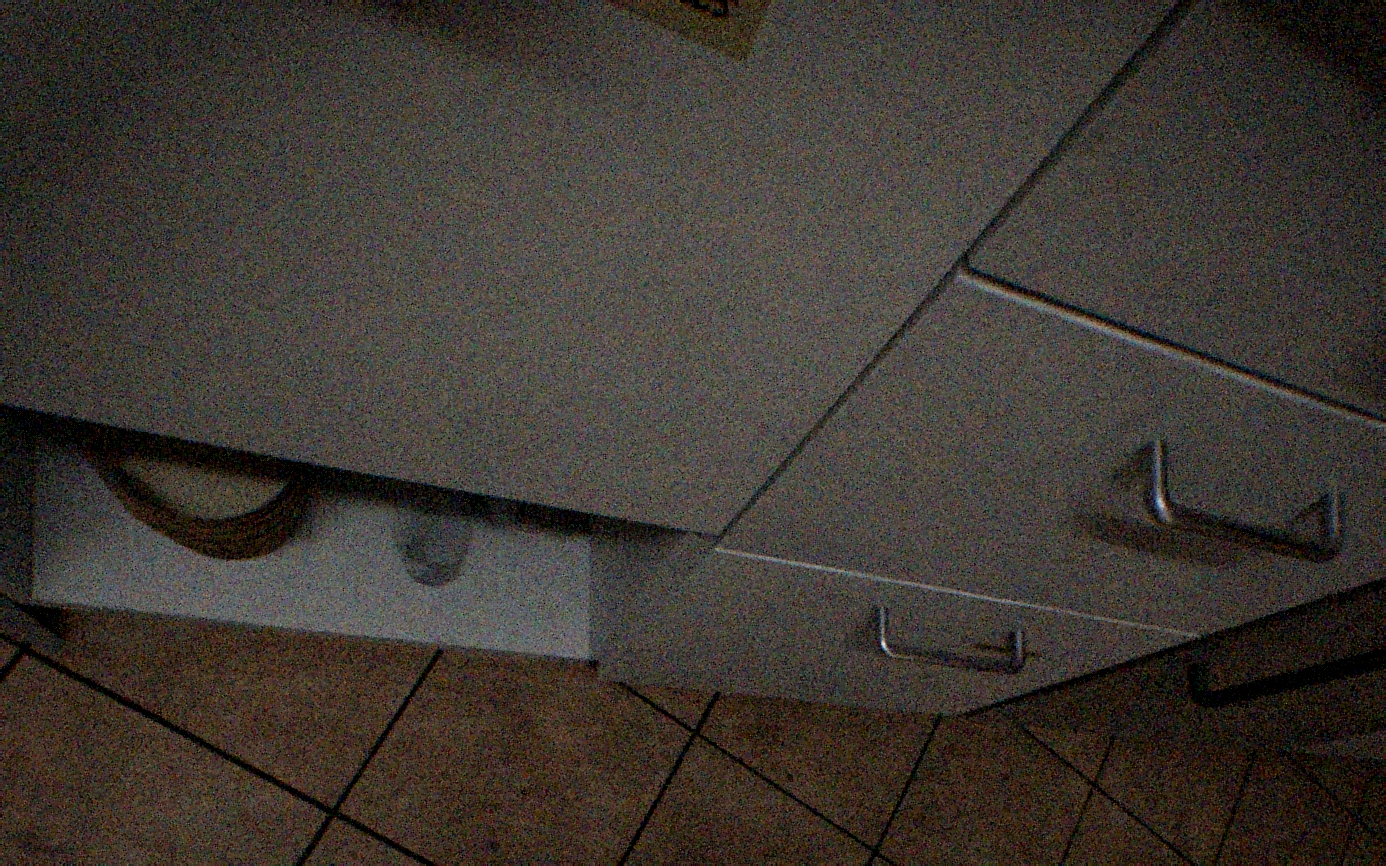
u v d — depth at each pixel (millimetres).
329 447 389
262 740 804
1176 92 219
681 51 208
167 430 376
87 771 748
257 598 701
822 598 594
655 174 242
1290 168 242
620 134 230
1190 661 741
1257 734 1088
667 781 971
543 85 216
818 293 289
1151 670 772
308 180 245
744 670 789
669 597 597
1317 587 572
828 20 201
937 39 205
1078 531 481
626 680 826
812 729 1048
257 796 801
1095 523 471
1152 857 1279
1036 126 228
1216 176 244
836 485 427
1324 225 263
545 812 911
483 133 230
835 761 1059
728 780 999
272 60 210
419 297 292
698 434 379
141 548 670
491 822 888
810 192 248
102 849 751
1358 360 329
